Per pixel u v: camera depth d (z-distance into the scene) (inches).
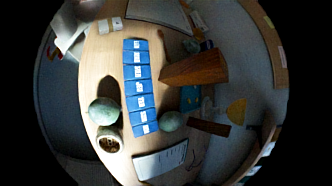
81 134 21.34
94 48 4.77
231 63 11.28
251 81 7.74
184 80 5.77
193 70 4.24
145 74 6.14
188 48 9.55
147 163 6.07
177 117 6.43
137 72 5.81
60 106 15.72
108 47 5.49
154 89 7.68
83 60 4.26
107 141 4.06
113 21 4.97
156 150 7.28
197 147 11.74
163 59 8.42
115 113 4.32
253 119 6.58
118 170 4.48
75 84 23.17
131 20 6.53
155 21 7.79
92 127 4.37
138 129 5.52
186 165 10.23
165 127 6.29
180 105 9.09
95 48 4.82
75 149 14.97
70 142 14.40
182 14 10.70
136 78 5.76
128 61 5.46
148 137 6.97
